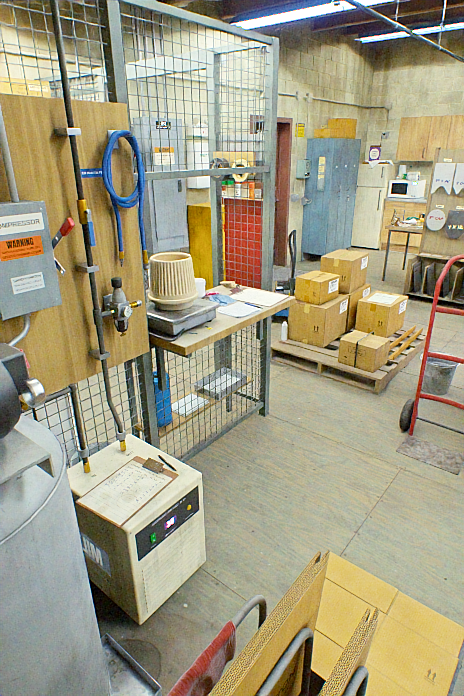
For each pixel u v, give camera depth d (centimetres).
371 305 400.4
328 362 359.4
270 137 239.2
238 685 85.1
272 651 96.5
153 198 450.6
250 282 286.3
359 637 103.4
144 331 199.7
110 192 159.3
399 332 417.1
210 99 254.8
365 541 211.5
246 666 88.3
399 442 282.5
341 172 679.8
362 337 353.6
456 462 263.3
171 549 174.1
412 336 407.1
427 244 547.2
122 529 152.9
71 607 100.1
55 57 354.0
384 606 165.5
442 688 140.3
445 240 533.1
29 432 96.9
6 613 82.8
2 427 75.8
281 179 657.5
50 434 102.6
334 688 93.6
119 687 154.5
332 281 384.0
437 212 522.6
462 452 272.9
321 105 672.9
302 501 235.7
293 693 127.5
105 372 179.5
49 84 347.0
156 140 434.3
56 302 150.1
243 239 275.7
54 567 92.0
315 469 259.1
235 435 290.2
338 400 329.9
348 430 294.8
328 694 92.7
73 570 100.5
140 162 164.6
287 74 591.3
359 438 286.6
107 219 170.4
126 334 192.0
